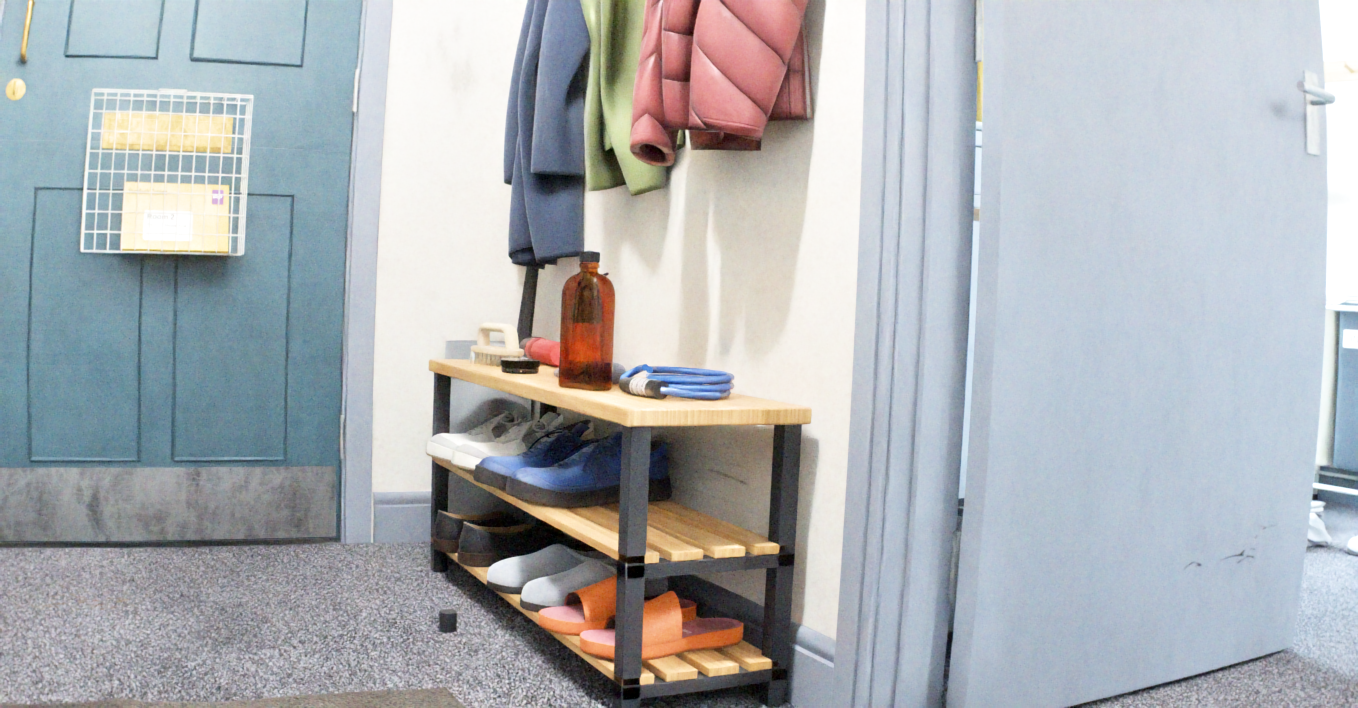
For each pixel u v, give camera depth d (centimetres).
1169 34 167.1
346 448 262.8
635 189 207.7
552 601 188.4
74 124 229.8
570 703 168.2
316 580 229.8
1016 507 158.7
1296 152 184.1
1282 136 181.9
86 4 227.8
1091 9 159.1
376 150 260.4
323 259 258.9
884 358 154.2
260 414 254.9
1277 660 189.9
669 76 172.3
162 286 242.5
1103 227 162.4
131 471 242.0
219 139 244.9
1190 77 169.7
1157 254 168.1
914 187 152.9
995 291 154.4
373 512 268.1
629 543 157.1
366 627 199.5
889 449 154.8
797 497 168.8
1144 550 171.8
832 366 166.8
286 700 156.5
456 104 269.7
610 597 180.6
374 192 261.1
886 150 153.8
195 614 197.7
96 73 230.9
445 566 244.1
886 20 152.5
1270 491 186.3
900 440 154.9
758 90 164.3
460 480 258.1
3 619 179.1
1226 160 174.7
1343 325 336.0
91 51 229.8
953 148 155.5
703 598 197.7
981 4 155.5
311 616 203.8
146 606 199.3
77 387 235.2
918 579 156.8
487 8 270.9
